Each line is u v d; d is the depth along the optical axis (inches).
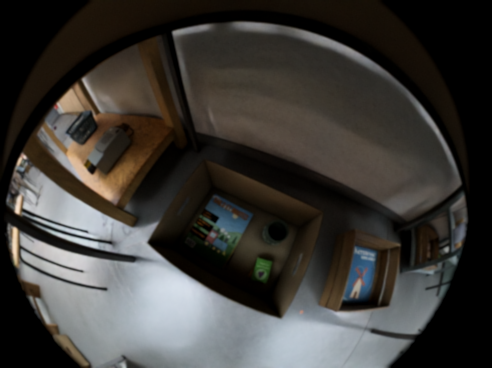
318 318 16.44
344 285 14.54
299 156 26.19
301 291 19.66
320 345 12.85
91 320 11.73
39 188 30.61
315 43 9.20
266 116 22.07
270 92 18.02
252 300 15.87
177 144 33.31
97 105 38.59
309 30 6.80
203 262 22.57
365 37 3.00
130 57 17.12
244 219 25.39
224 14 7.73
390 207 21.84
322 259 22.09
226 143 31.80
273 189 19.06
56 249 18.72
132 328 14.47
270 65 14.38
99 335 9.89
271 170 31.21
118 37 4.85
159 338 14.50
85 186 12.97
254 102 20.66
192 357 12.96
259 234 24.84
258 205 26.00
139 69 20.10
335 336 13.23
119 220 21.12
